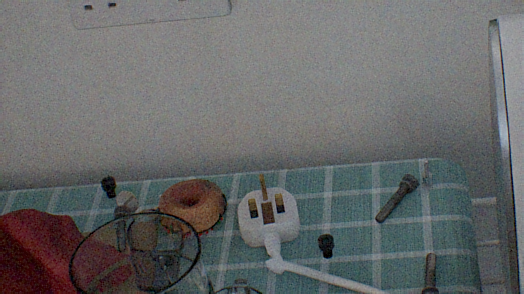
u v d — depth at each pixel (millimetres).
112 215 1010
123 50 1059
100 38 1053
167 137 1109
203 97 1082
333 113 1084
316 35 1040
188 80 1073
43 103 1095
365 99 1074
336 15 1028
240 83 1072
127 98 1087
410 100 1072
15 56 1068
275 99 1079
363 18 1029
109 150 1120
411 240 930
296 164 1118
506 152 736
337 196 991
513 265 766
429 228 939
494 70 732
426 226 942
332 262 920
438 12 1022
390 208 956
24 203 1043
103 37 1053
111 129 1107
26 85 1085
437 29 1031
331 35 1040
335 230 953
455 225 939
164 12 1025
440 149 1100
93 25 1035
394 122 1086
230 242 958
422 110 1078
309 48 1048
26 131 1113
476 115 1077
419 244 924
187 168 1127
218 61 1060
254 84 1072
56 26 1049
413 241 928
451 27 1029
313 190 1002
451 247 916
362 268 909
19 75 1079
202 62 1062
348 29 1035
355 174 1014
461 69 1052
